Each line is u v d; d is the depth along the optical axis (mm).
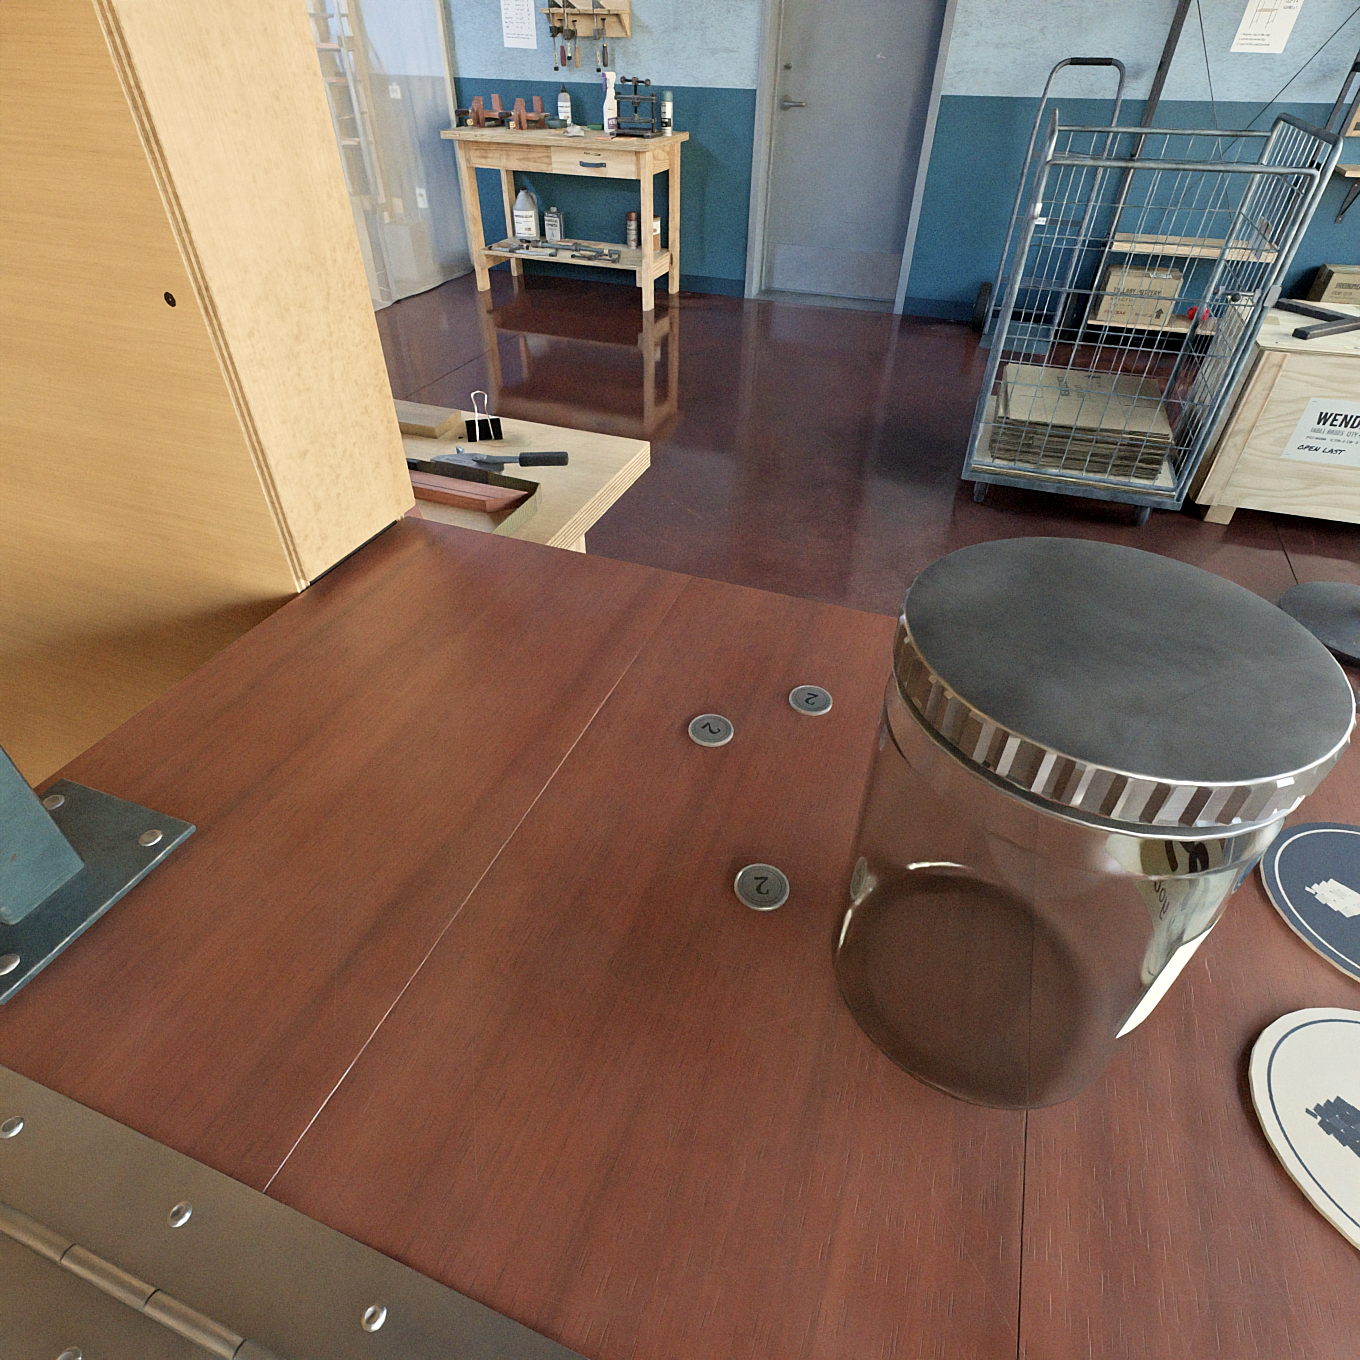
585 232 5358
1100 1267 257
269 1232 261
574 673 484
